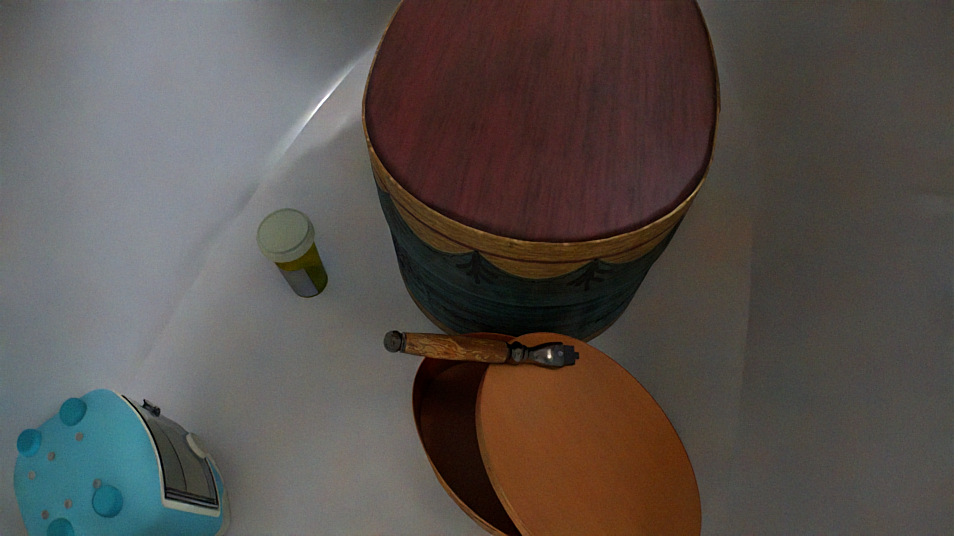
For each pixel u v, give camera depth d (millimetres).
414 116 330
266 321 448
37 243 314
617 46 373
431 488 378
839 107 410
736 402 412
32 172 297
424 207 292
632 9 401
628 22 391
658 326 449
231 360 428
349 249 488
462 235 292
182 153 433
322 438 396
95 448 267
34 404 333
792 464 327
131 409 297
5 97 262
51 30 278
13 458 318
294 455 388
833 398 310
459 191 298
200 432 395
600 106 337
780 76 548
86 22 302
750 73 610
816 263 390
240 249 487
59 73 295
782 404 369
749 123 583
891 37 337
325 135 566
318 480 379
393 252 487
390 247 490
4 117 266
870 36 370
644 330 447
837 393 307
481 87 345
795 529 294
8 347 305
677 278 475
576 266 300
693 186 304
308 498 372
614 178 304
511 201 294
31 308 320
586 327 402
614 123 329
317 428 400
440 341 308
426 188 299
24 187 294
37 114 289
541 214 290
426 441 391
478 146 316
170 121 409
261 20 477
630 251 303
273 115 537
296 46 542
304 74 567
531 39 375
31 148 292
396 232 360
